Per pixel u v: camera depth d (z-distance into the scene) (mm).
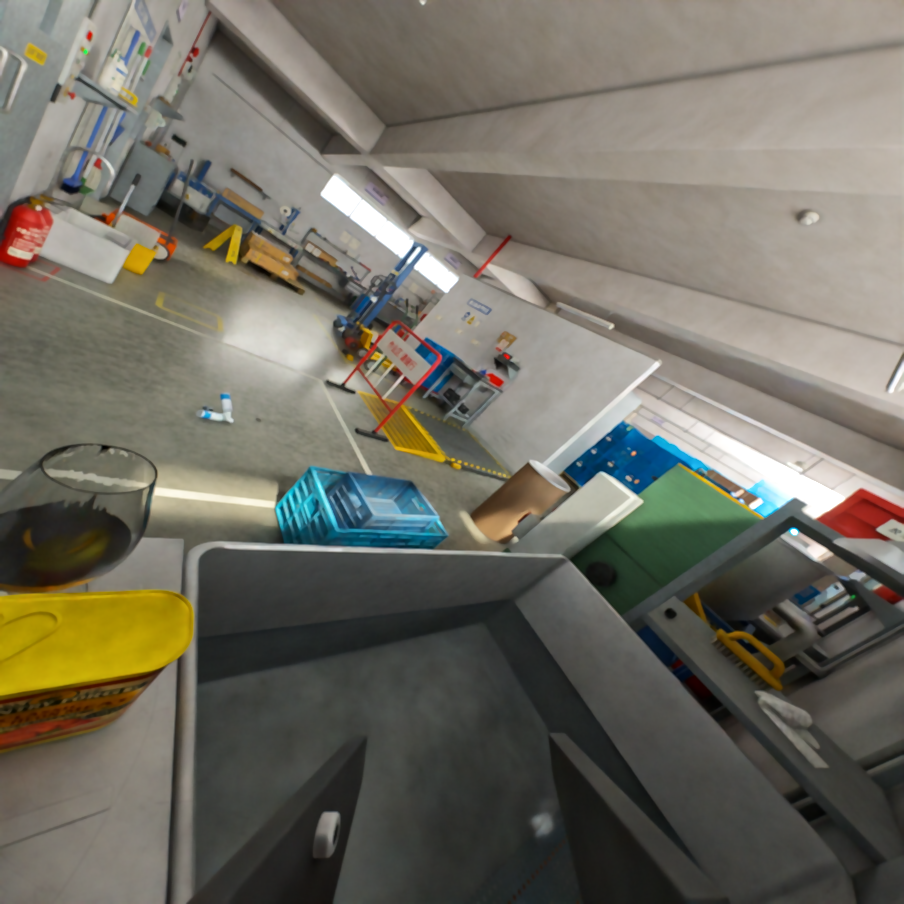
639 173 2288
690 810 656
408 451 3184
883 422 4235
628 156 2214
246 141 7216
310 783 70
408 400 4834
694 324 4025
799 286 3051
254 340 3342
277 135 7347
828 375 3152
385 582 603
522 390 4846
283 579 471
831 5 1465
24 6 1178
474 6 2536
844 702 1278
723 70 1924
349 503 1544
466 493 3183
